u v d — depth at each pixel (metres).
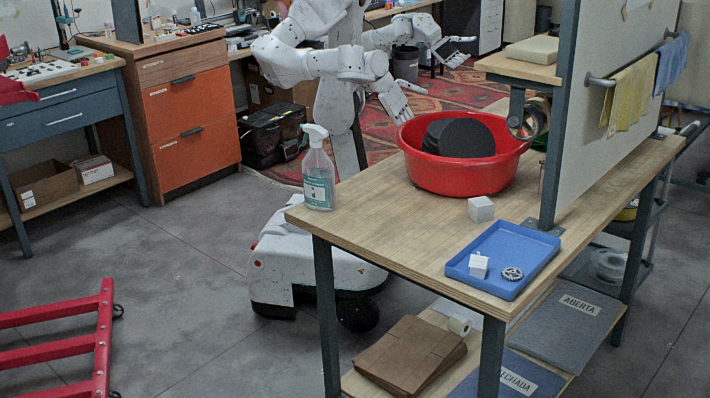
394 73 5.607
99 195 3.848
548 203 1.517
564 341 2.160
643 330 2.535
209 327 2.672
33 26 3.481
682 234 3.176
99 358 2.330
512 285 1.357
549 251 1.470
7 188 3.029
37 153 3.716
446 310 2.367
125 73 3.375
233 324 2.685
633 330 2.538
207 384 2.368
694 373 2.303
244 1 4.177
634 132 1.866
